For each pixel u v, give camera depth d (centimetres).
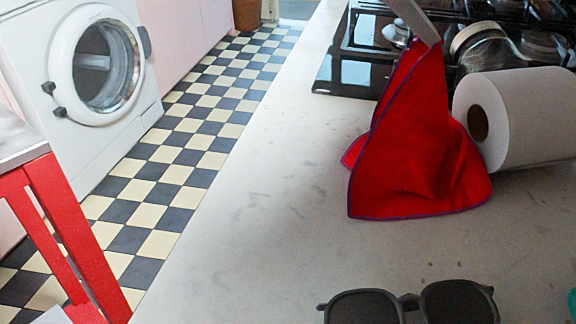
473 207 39.0
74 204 51.5
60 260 93.3
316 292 31.0
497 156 38.9
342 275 32.3
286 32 287.6
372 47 66.8
